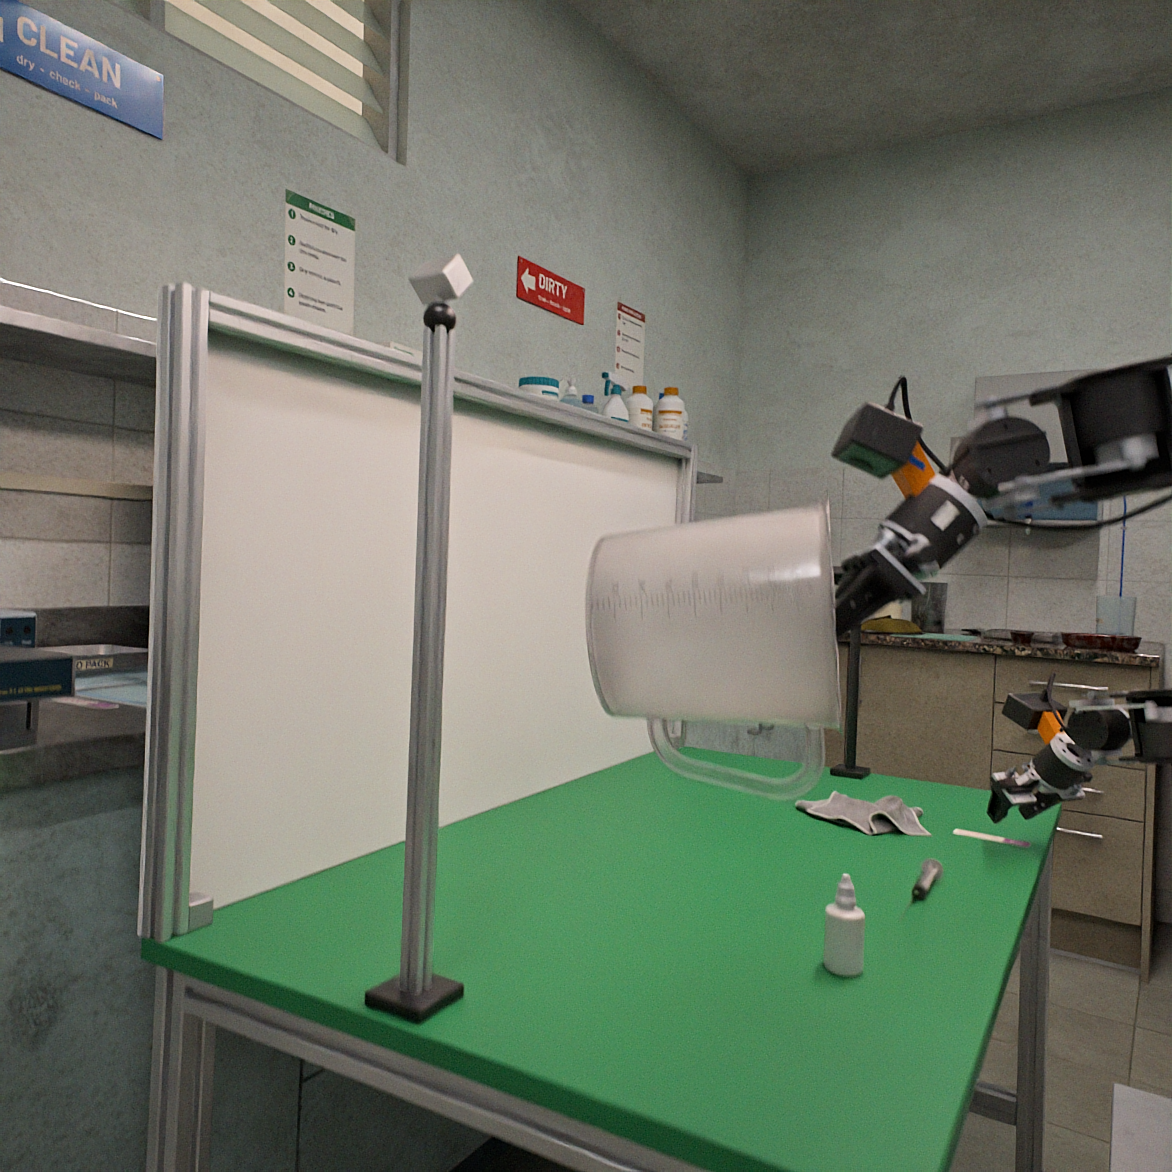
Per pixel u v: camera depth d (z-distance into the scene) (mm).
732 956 929
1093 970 2731
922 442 761
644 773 1710
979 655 2887
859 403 3675
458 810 1358
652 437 1787
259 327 982
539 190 2687
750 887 1128
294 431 1066
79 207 1597
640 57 3053
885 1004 843
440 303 793
